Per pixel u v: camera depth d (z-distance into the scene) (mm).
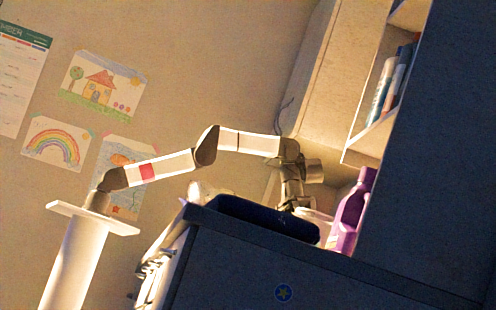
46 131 4699
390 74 3176
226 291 2444
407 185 2529
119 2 4814
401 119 2548
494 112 2579
